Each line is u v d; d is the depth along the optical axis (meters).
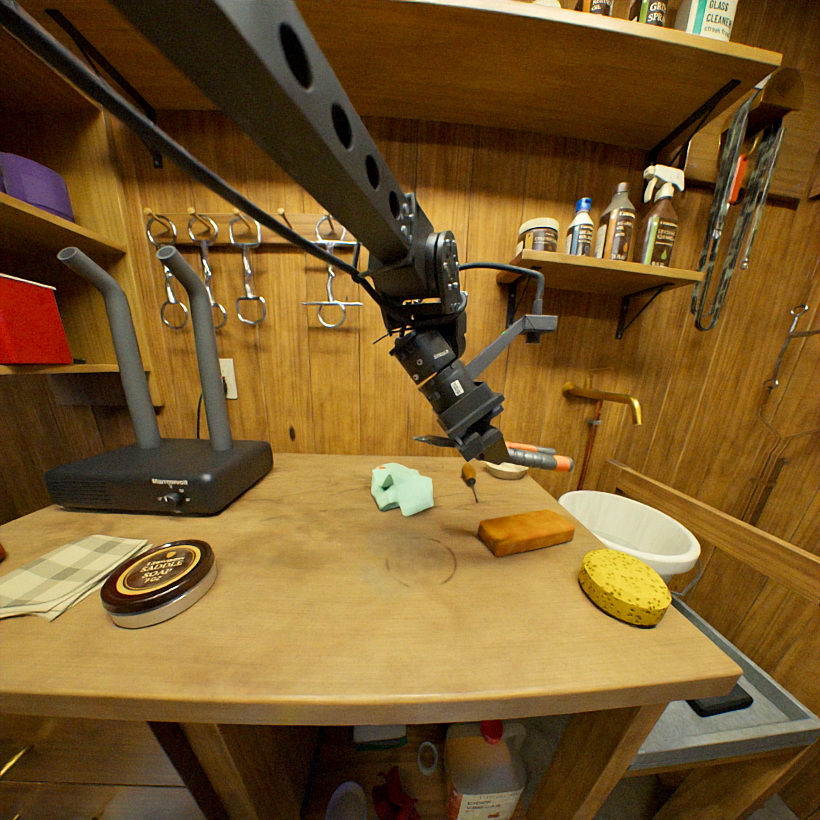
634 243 0.621
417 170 0.560
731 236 0.622
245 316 0.634
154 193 0.543
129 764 0.225
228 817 0.302
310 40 0.084
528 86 0.445
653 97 0.442
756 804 0.387
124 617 0.216
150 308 0.615
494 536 0.354
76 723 0.203
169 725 0.225
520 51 0.391
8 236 0.462
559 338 0.686
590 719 0.337
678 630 0.243
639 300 0.664
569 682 0.200
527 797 0.615
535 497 0.527
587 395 0.639
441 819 0.477
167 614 0.233
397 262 0.186
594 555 0.301
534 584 0.305
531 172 0.568
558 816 0.386
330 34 0.377
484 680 0.202
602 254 0.539
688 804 0.475
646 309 0.671
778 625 0.634
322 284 0.623
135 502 0.385
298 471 0.611
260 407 0.704
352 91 0.469
